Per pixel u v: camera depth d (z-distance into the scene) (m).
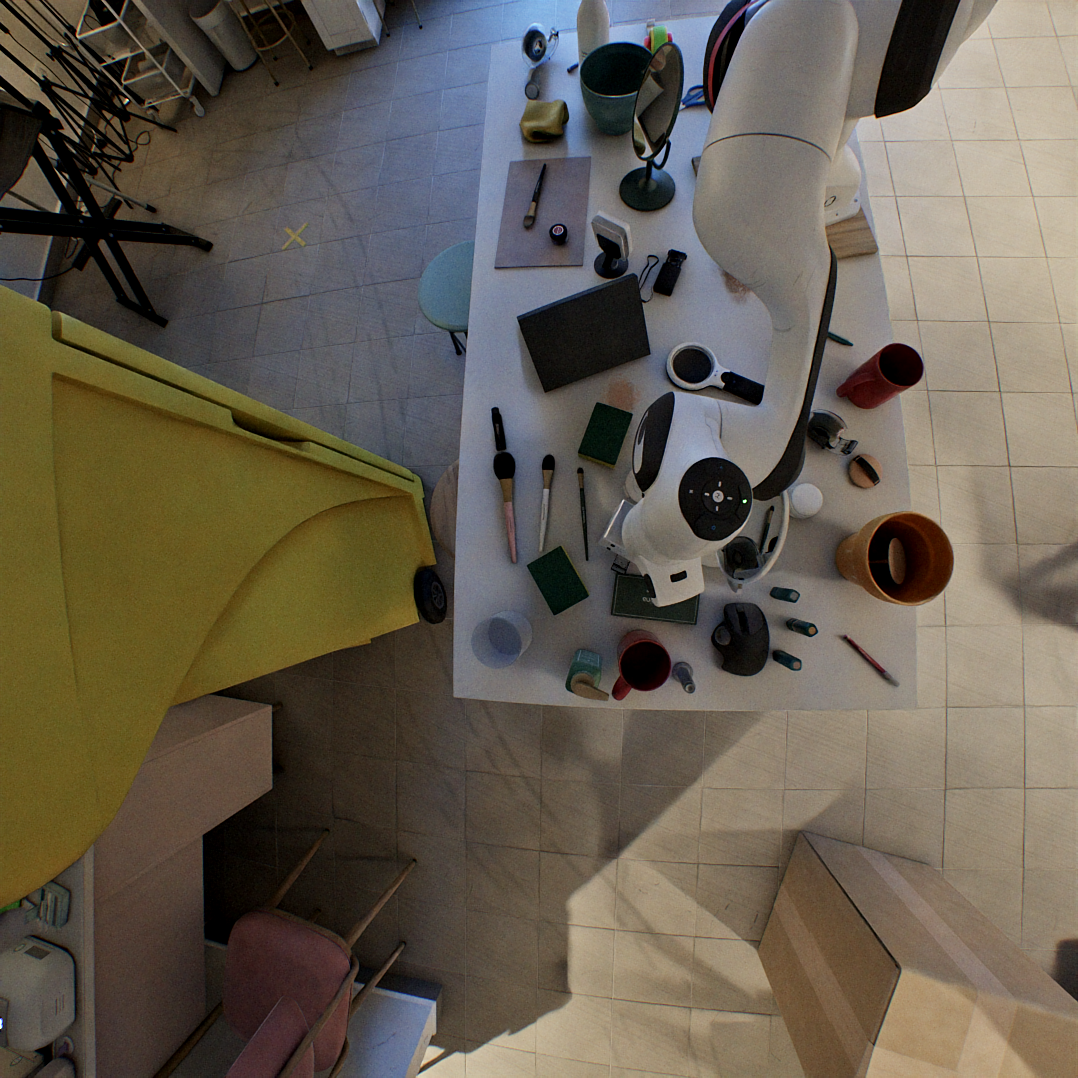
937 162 1.419
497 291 0.794
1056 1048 0.691
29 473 0.378
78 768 0.356
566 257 0.777
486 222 0.816
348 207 1.796
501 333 0.782
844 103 0.253
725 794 1.322
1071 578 1.215
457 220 1.698
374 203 1.776
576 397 0.748
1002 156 1.382
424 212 1.727
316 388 1.708
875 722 1.273
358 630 0.978
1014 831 1.164
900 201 1.427
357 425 1.658
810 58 0.234
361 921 1.154
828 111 0.249
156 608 0.495
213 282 1.879
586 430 0.706
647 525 0.396
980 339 1.337
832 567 0.656
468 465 0.764
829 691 0.637
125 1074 0.882
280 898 1.181
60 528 0.407
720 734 1.347
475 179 1.708
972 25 0.369
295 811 1.538
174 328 1.889
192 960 1.099
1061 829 1.141
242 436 0.715
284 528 0.791
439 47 1.837
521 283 0.788
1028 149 1.369
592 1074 1.273
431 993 1.344
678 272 0.724
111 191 1.813
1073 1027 0.690
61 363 0.429
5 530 0.348
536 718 1.442
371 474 1.191
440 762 1.474
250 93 2.009
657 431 0.388
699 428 0.367
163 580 0.515
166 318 1.906
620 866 1.345
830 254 0.311
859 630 0.640
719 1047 1.224
